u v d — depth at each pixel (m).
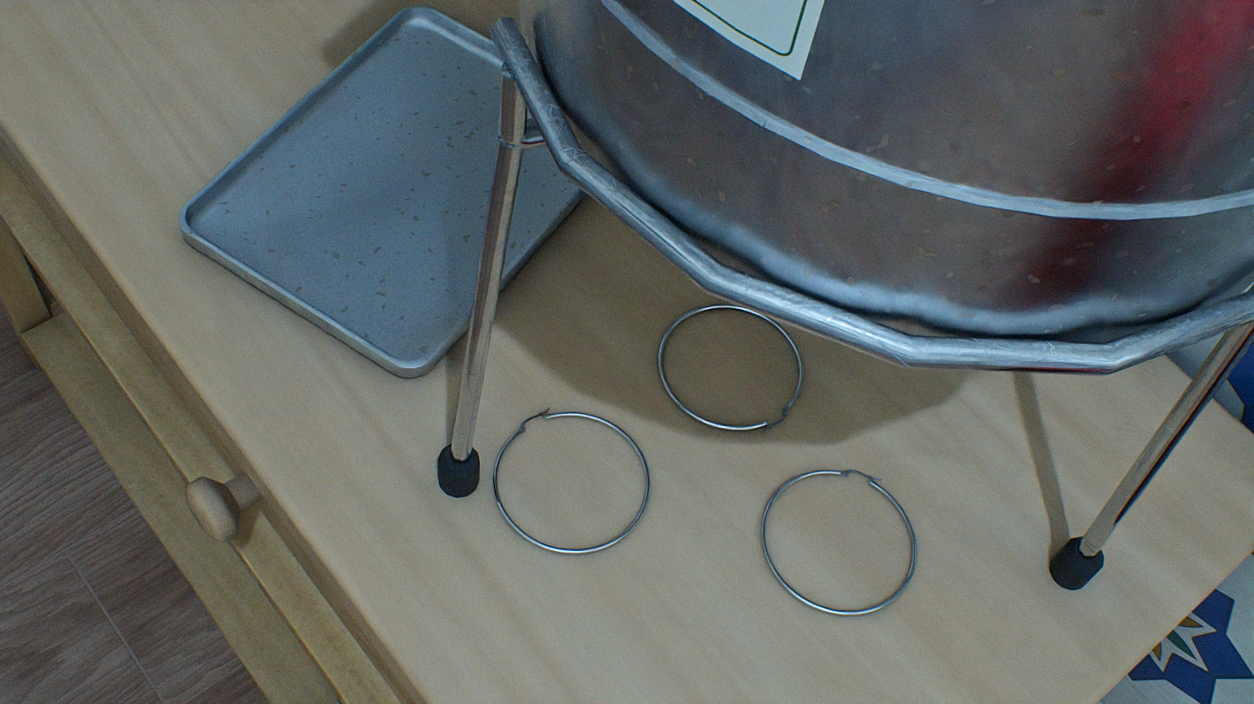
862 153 0.271
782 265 0.308
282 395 0.538
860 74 0.256
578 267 0.587
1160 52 0.235
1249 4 0.226
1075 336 0.315
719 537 0.524
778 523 0.530
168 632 1.241
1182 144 0.257
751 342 0.575
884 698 0.496
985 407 0.569
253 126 0.611
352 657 0.768
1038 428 0.566
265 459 0.522
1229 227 0.289
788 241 0.301
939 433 0.560
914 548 0.528
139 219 0.577
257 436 0.527
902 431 0.559
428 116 0.621
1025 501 0.547
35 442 1.330
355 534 0.509
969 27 0.238
